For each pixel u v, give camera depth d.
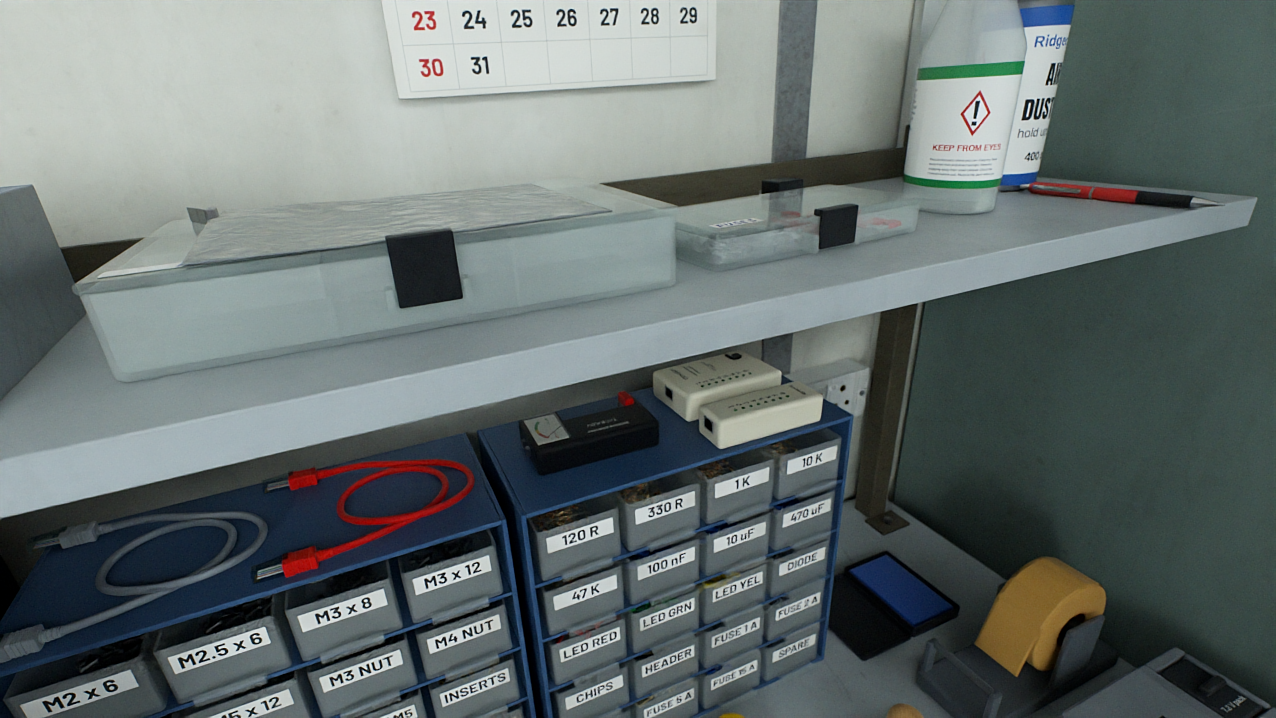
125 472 0.230
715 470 0.576
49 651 0.357
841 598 0.749
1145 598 0.656
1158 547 0.634
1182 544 0.614
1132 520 0.652
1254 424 0.544
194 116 0.462
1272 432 0.534
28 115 0.426
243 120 0.475
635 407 0.535
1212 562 0.594
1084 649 0.595
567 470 0.497
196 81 0.455
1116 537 0.670
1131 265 0.604
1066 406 0.689
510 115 0.551
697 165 0.641
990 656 0.640
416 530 0.438
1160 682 0.565
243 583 0.399
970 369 0.790
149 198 0.469
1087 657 0.606
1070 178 0.637
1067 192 0.514
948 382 0.825
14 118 0.424
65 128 0.436
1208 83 0.524
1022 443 0.747
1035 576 0.599
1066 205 0.490
